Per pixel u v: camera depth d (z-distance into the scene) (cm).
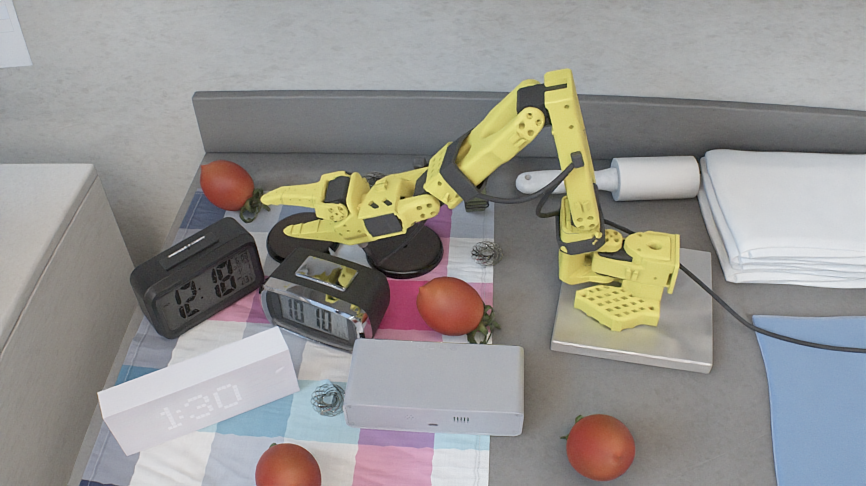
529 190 89.1
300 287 72.6
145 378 64.4
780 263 78.1
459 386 66.8
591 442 59.6
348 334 73.1
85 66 93.7
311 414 69.3
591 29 87.0
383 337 76.3
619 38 87.5
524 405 70.0
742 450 65.0
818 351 72.5
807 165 87.7
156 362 73.8
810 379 69.9
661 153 96.0
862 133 91.2
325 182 73.4
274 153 99.8
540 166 96.6
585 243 70.8
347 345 74.1
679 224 88.0
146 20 88.9
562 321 75.5
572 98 60.9
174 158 103.7
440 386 66.8
